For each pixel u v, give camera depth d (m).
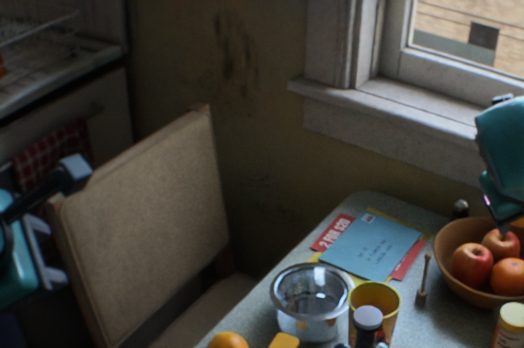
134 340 1.558
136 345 1.570
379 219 1.313
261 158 1.562
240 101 1.486
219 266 1.523
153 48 1.511
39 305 1.568
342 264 1.196
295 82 1.327
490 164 0.609
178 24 1.431
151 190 1.191
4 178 1.313
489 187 0.714
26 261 0.480
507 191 0.630
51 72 1.392
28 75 1.372
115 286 1.165
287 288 1.097
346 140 1.392
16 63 1.430
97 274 1.114
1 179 1.305
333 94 1.301
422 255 1.253
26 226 0.506
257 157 1.566
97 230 1.081
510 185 0.615
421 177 1.383
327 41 1.264
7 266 0.457
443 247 1.195
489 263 1.137
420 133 1.298
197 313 1.431
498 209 0.707
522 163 0.593
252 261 1.805
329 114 1.372
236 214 1.722
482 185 0.720
